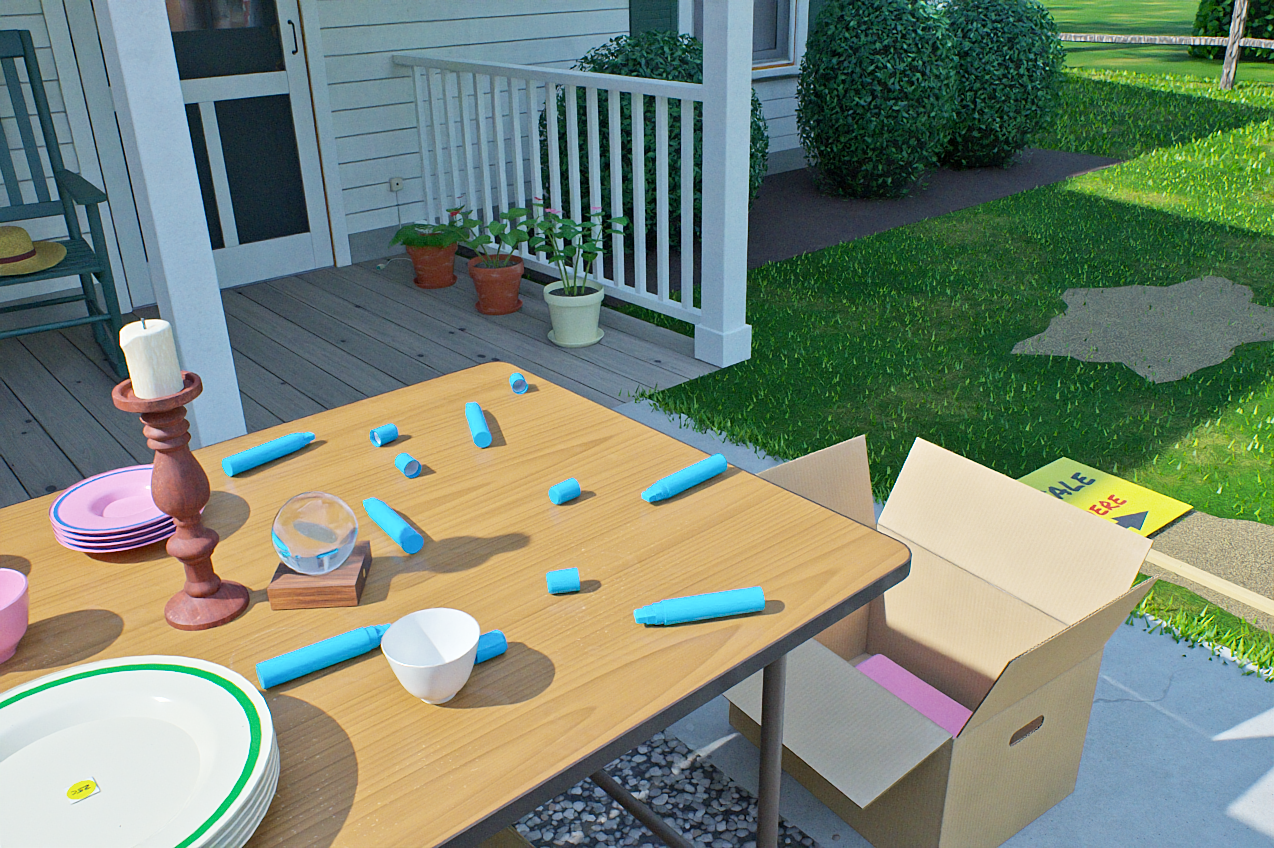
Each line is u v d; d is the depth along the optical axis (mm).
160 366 870
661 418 3168
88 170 3961
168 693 801
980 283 4365
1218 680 1999
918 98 5458
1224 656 2066
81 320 3327
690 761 1829
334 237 4709
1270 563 2368
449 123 4505
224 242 4405
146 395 876
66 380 3548
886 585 1024
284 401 3344
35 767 747
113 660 833
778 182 6288
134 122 2115
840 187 5880
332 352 3749
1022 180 6223
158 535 1077
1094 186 6057
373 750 806
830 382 3404
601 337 3784
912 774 1524
